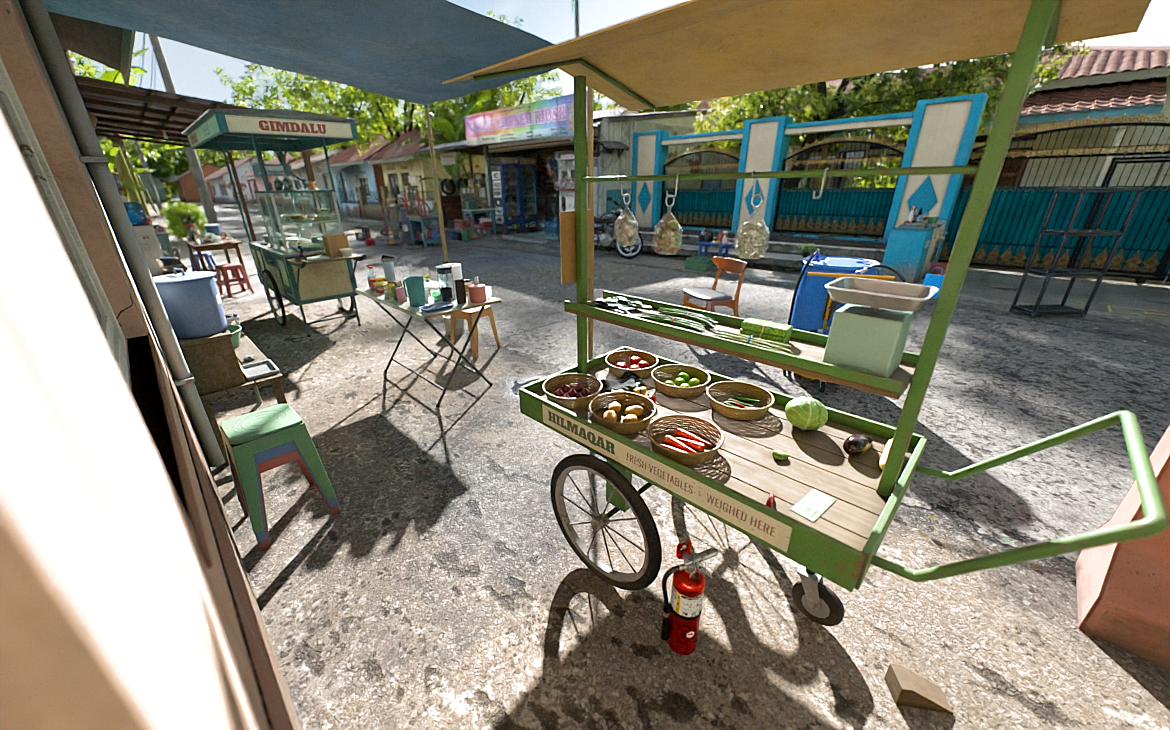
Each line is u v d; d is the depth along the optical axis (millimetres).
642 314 1771
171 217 12784
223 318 2421
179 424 1374
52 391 268
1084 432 1143
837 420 1670
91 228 1439
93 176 1796
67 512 218
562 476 1757
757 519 1206
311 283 4576
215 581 702
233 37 2333
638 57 1556
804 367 1231
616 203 8902
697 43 1405
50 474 215
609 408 1739
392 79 2910
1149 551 1443
